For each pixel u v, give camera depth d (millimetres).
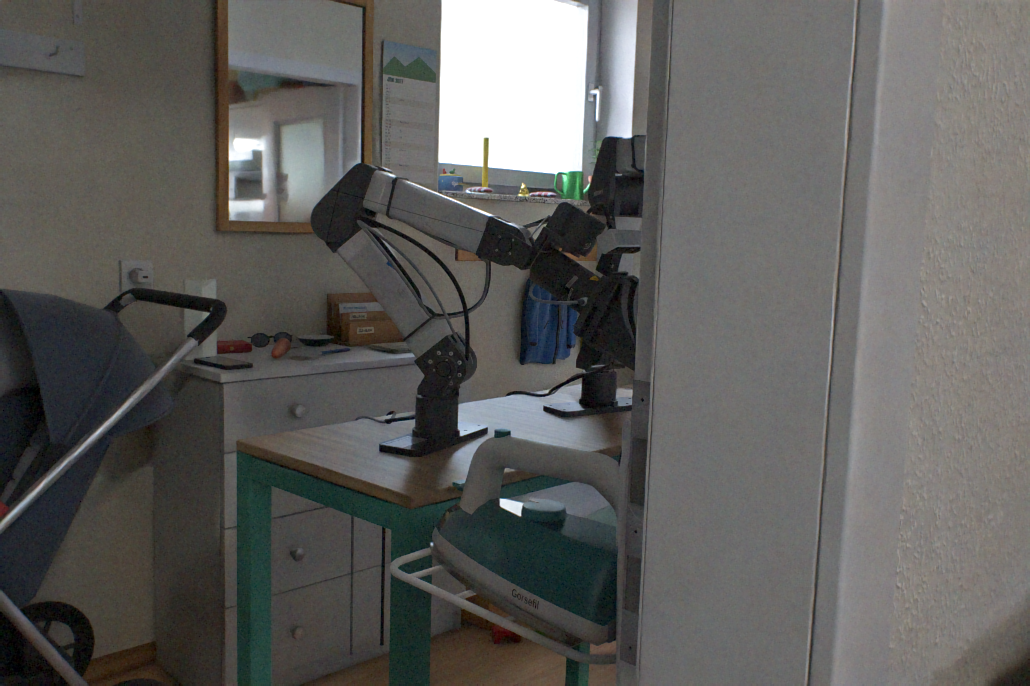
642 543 591
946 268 572
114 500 2399
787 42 499
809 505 507
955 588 646
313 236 2730
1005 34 599
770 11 505
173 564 2392
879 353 498
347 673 2489
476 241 1281
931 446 586
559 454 810
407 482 1133
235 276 2569
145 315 2404
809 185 495
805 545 510
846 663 511
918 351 556
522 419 1537
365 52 2762
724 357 539
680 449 566
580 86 3734
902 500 563
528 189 3583
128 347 1928
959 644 664
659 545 582
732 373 536
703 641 562
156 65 2354
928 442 582
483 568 846
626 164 1506
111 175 2306
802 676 516
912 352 528
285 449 1280
